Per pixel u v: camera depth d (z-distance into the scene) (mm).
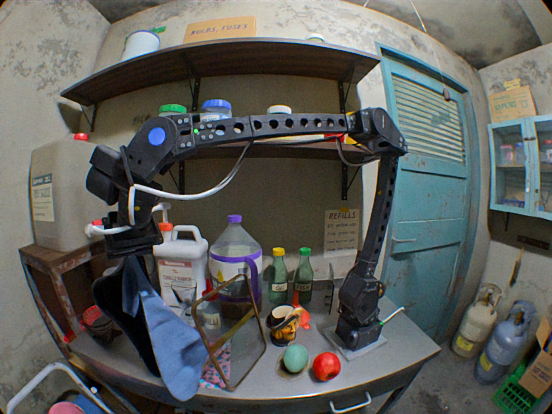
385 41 627
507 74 391
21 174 277
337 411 264
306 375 329
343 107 648
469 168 806
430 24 519
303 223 710
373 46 631
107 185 195
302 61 531
